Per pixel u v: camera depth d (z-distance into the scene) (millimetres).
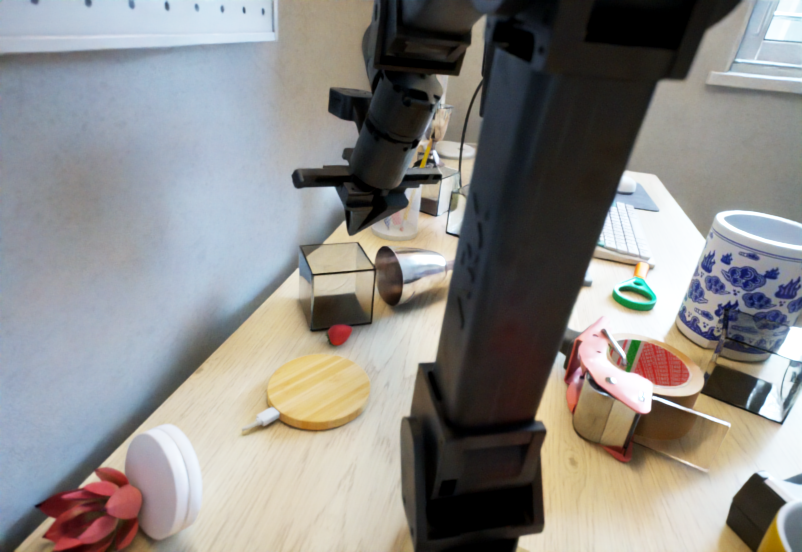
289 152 714
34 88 335
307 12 692
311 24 710
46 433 398
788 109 1551
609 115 194
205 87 504
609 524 417
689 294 682
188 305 545
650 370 568
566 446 487
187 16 422
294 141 724
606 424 478
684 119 1616
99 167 396
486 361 251
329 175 499
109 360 447
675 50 181
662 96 1602
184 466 347
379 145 475
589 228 221
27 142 337
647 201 1211
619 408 466
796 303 612
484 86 752
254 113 603
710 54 1533
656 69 183
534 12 178
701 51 1535
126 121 414
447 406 281
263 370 536
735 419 551
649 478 465
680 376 535
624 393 470
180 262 517
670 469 477
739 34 1500
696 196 1701
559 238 220
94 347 427
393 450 458
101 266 417
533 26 181
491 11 178
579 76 183
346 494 414
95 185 396
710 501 451
